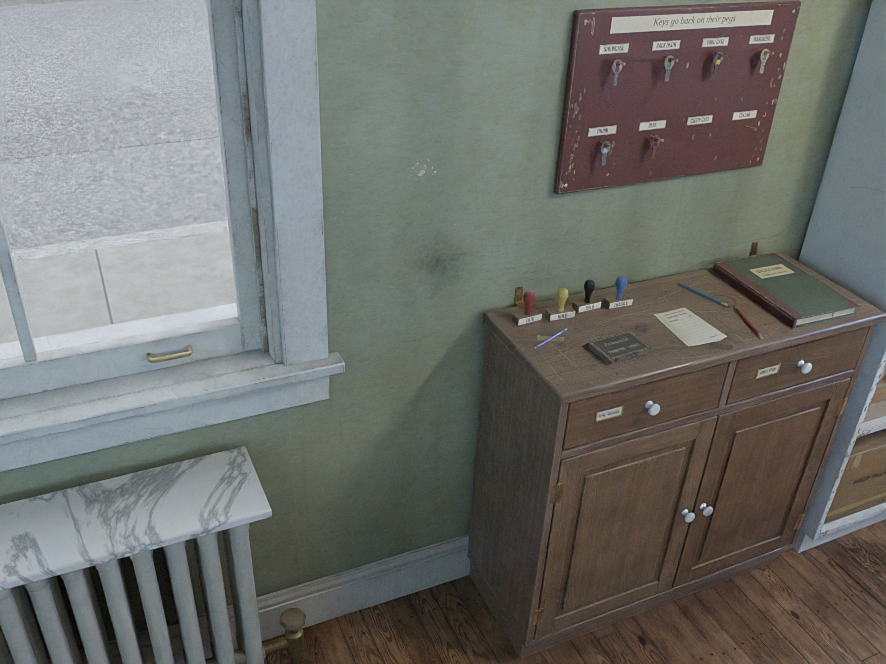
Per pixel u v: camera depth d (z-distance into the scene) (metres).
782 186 2.108
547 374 1.684
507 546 2.028
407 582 2.253
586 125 1.744
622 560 2.031
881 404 2.226
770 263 2.100
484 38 1.570
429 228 1.732
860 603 2.308
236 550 1.664
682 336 1.826
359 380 1.856
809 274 2.057
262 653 1.864
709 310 1.932
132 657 1.688
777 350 1.862
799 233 2.226
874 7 1.898
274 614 2.100
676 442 1.877
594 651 2.145
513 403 1.847
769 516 2.224
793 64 1.920
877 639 2.205
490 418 1.977
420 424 2.000
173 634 1.992
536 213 1.828
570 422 1.691
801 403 2.011
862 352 2.011
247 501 1.626
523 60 1.628
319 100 1.499
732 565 2.270
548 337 1.804
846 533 2.531
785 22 1.825
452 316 1.875
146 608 1.643
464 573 2.336
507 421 1.894
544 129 1.727
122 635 1.648
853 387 2.074
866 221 2.031
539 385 1.719
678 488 1.985
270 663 2.077
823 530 2.406
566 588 1.993
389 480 2.051
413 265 1.762
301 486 1.942
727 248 2.137
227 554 1.825
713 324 1.878
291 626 1.916
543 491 1.793
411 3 1.479
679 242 2.055
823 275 2.184
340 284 1.711
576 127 1.736
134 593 1.895
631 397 1.732
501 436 1.939
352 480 1.999
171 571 1.628
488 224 1.789
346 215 1.637
